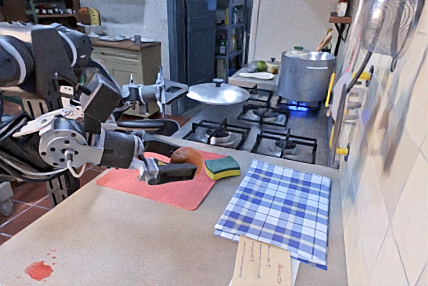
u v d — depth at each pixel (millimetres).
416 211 304
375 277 391
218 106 1467
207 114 1359
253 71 1952
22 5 3971
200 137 1129
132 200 703
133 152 457
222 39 4522
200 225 637
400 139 391
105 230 613
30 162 450
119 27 3421
